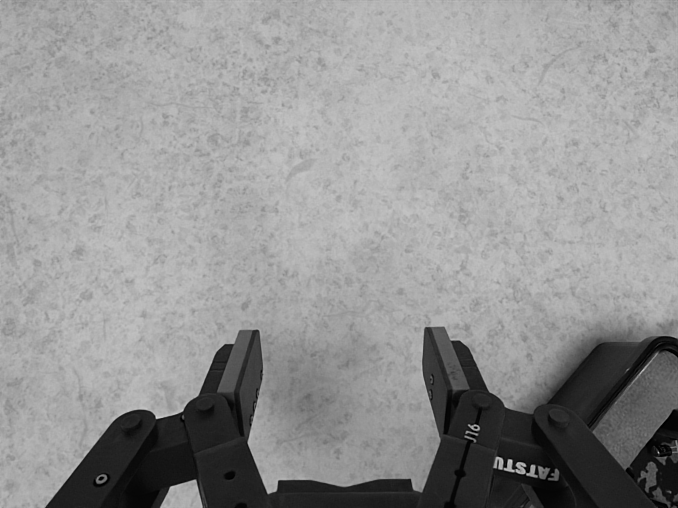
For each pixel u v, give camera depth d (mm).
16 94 389
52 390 354
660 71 419
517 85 411
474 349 373
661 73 419
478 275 382
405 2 419
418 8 419
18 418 350
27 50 396
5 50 395
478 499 94
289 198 386
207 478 100
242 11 411
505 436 122
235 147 391
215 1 411
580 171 401
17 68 393
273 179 388
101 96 392
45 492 342
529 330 377
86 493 103
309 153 393
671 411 305
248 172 388
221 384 138
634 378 304
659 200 400
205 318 367
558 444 113
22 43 397
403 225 386
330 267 378
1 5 401
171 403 356
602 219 395
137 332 363
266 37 408
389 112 402
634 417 303
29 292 364
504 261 385
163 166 385
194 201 382
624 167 403
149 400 356
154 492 126
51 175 380
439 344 155
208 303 369
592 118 409
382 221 386
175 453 123
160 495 126
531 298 381
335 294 375
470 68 412
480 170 397
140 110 392
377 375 366
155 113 392
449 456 104
